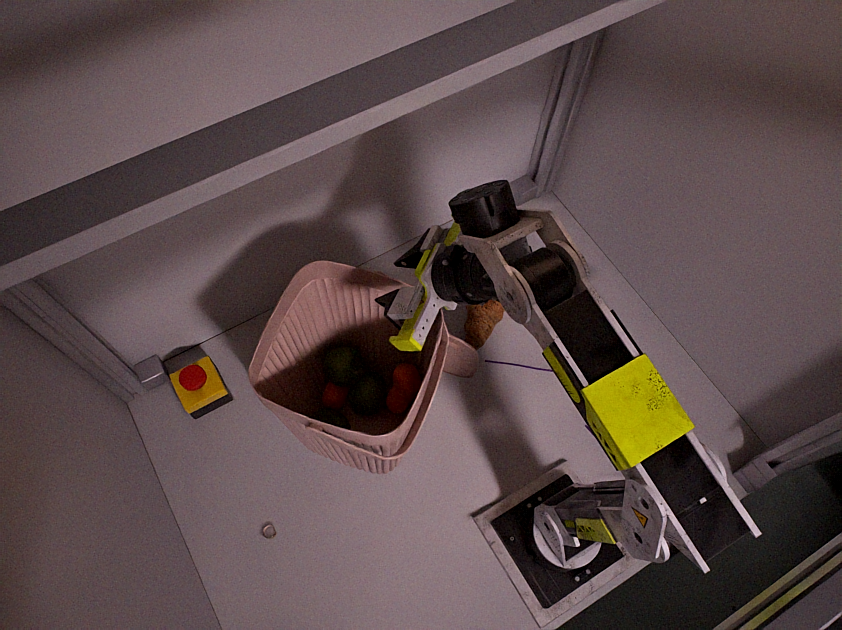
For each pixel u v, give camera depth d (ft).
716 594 5.694
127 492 2.628
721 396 3.452
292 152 1.135
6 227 1.034
